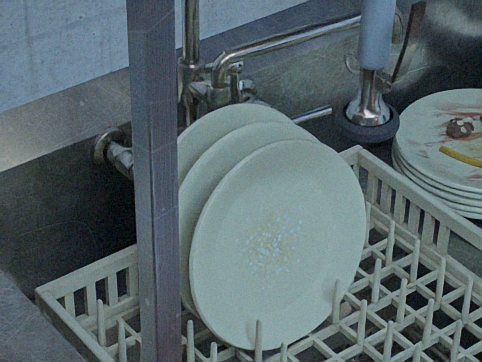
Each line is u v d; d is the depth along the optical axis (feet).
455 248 5.615
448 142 5.958
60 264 5.317
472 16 6.229
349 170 4.985
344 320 5.164
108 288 5.081
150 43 2.015
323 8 5.716
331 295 5.121
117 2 5.034
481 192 5.580
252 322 4.939
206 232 4.662
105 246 5.430
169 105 2.108
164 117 2.114
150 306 2.355
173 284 2.338
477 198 5.611
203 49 5.396
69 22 4.936
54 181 5.068
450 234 5.694
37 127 4.984
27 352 2.728
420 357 5.013
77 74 5.089
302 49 5.609
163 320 2.371
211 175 4.827
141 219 2.253
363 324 4.985
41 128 4.990
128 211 5.412
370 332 5.490
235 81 5.230
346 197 5.043
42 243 5.194
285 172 4.860
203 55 5.388
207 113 5.416
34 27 4.845
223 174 4.874
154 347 2.408
